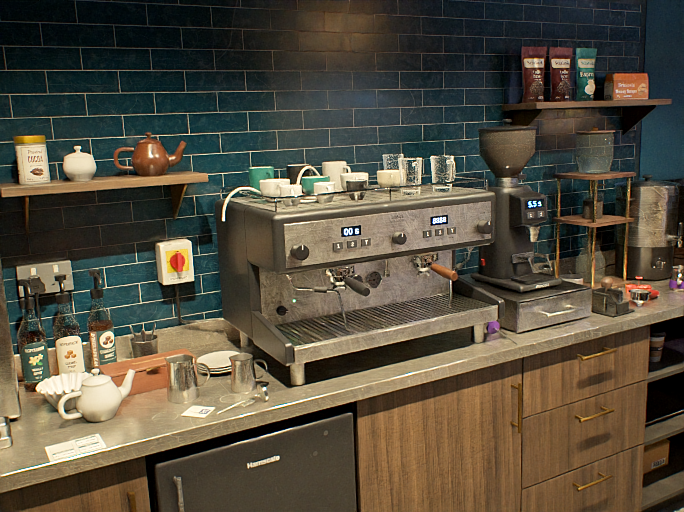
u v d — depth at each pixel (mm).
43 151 1833
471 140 2679
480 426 2127
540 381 2227
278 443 1767
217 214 2151
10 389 1684
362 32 2377
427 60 2524
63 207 1992
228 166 2215
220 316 2280
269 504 1781
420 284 2257
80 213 2017
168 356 1940
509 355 2107
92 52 1967
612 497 2504
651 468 2886
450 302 2059
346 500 1900
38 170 1825
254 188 2102
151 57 2048
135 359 1926
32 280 1925
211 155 2182
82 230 2027
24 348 1860
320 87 2331
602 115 3010
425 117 2558
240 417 1691
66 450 1538
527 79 2637
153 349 2029
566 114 2904
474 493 2158
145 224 2114
